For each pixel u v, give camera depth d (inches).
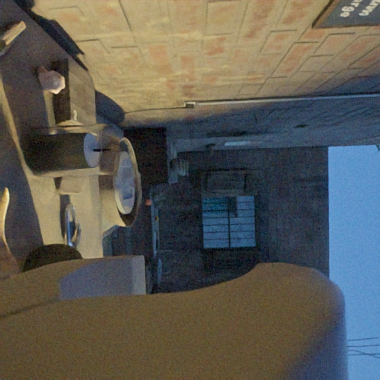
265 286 2.29
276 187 136.65
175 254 140.74
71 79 22.64
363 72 35.76
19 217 17.48
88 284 3.33
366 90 44.18
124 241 121.46
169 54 28.40
